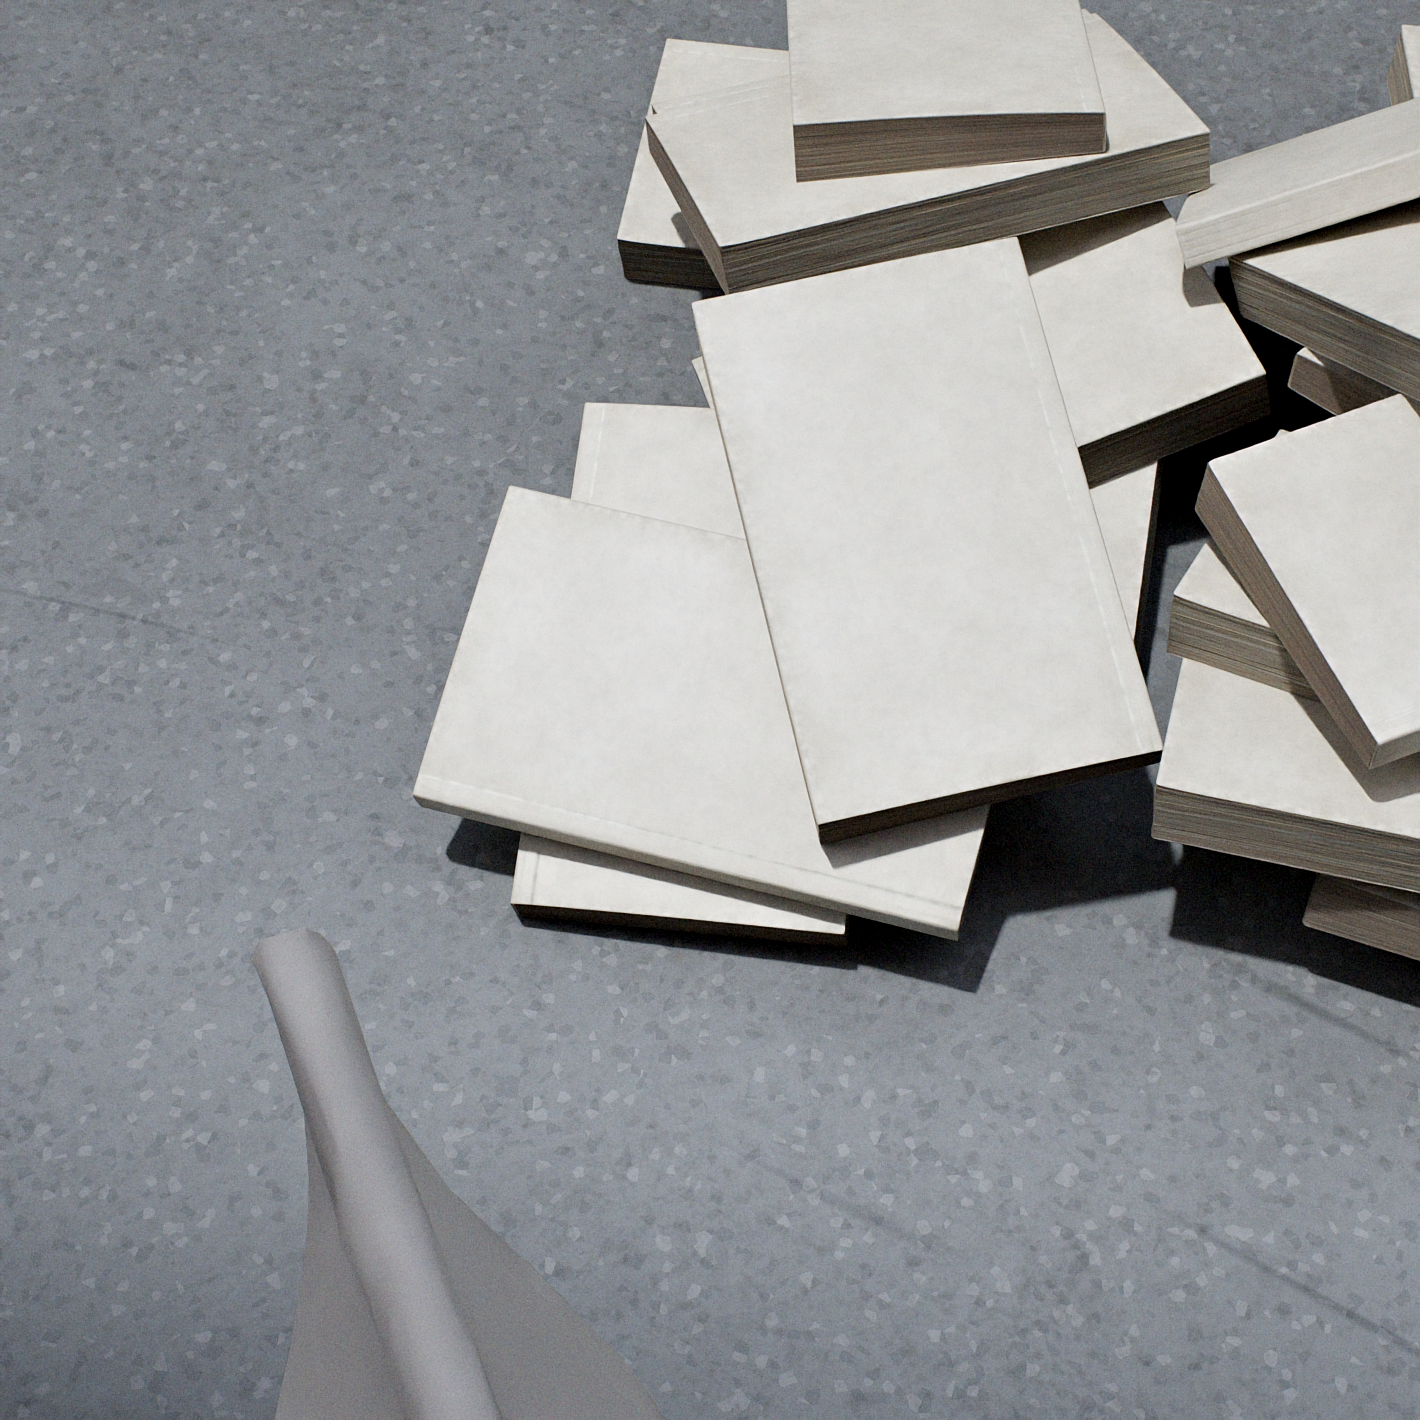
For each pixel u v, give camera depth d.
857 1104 0.790
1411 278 0.817
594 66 1.079
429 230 1.021
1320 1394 0.736
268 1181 0.776
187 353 0.981
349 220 1.025
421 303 0.997
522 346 0.983
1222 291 0.967
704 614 0.818
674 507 0.856
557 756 0.811
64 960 0.822
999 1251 0.762
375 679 0.889
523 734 0.814
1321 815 0.758
